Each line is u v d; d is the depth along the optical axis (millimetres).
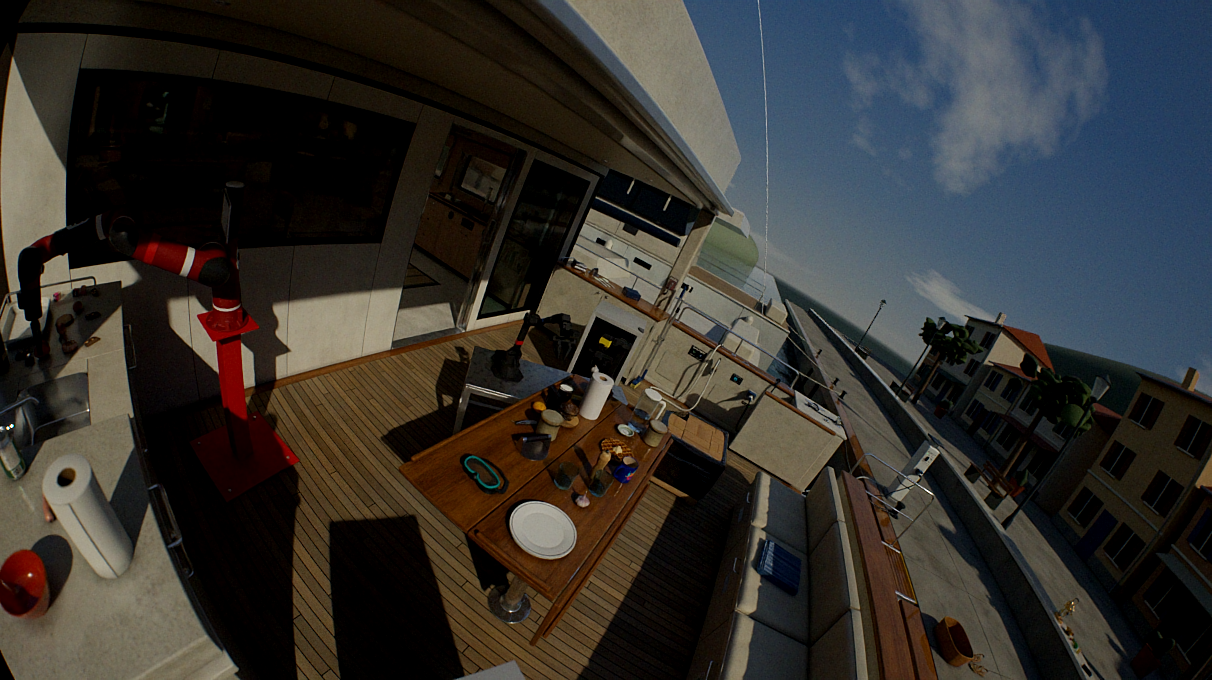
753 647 1395
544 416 1722
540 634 1142
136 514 335
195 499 1035
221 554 956
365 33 884
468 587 1579
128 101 1421
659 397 2118
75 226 356
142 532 324
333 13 666
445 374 3003
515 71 1064
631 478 1783
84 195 883
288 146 4671
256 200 3995
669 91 1719
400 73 1671
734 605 1644
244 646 744
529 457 1601
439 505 1170
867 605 1490
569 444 1808
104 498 232
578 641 1569
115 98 1226
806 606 1727
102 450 337
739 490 3417
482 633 1401
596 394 2017
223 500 1146
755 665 1298
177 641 248
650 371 4685
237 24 732
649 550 2332
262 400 1753
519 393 2241
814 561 2020
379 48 1118
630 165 2839
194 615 307
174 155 3684
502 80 1233
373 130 5772
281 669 777
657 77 1546
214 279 865
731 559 2230
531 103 1594
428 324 3546
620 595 1926
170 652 223
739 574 1879
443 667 1173
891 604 1465
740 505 2891
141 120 2450
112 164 1181
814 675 1256
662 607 1951
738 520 2660
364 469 1841
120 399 502
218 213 2373
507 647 1393
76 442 280
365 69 1470
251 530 1146
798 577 1865
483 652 1320
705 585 2223
